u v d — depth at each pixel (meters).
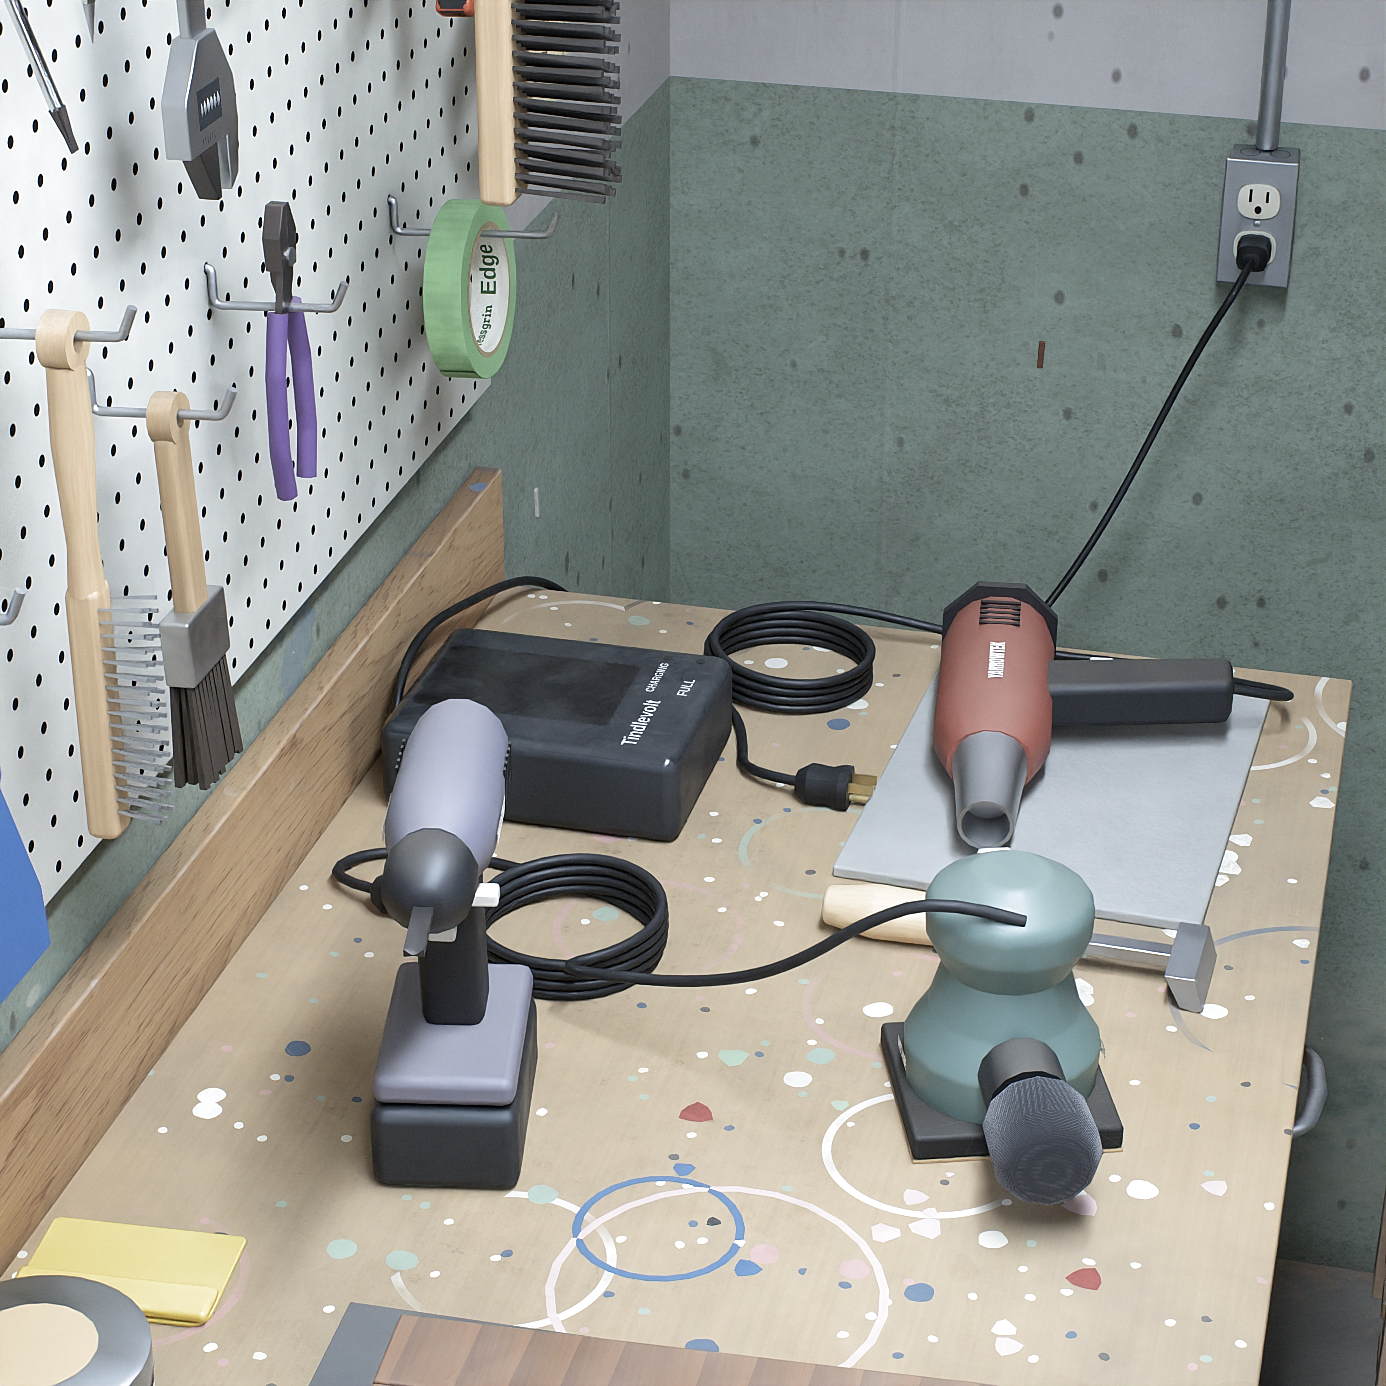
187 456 1.449
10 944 1.314
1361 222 2.463
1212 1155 1.562
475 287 1.887
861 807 1.886
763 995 1.696
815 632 2.080
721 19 2.520
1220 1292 1.462
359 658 1.881
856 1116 1.592
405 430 1.916
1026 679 1.890
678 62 2.546
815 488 2.690
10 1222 1.470
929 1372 1.410
